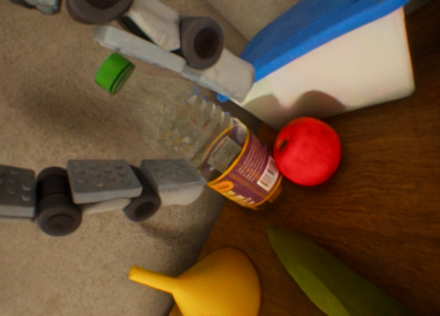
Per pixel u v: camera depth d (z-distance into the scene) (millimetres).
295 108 236
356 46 131
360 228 133
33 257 172
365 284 85
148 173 67
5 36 163
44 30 188
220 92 59
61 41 204
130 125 256
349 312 77
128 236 244
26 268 164
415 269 81
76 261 204
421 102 129
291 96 220
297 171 167
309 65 171
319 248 131
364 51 131
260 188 197
